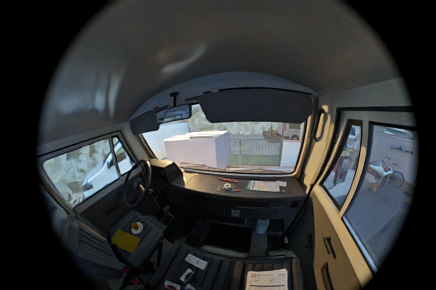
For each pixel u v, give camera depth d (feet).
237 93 1.138
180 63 0.700
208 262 1.031
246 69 0.975
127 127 1.917
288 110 1.059
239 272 0.800
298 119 1.061
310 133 1.499
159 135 9.810
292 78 0.882
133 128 1.858
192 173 3.102
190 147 5.021
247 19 0.207
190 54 0.581
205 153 4.898
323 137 1.079
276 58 0.591
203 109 1.314
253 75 1.081
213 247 2.305
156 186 2.852
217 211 2.406
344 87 0.347
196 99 1.276
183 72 0.927
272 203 1.942
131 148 2.240
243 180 2.631
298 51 0.365
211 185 2.486
